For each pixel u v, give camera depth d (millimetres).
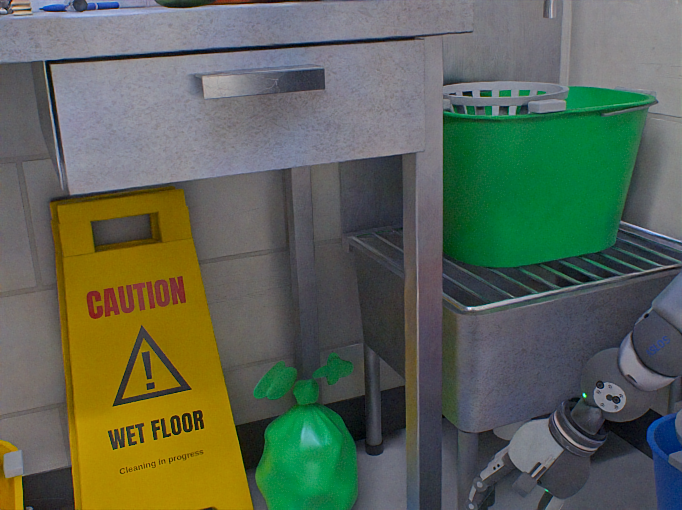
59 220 1271
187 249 1349
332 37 827
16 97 1240
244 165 837
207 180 1398
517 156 1187
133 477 1346
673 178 1410
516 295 1676
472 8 880
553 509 887
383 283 1385
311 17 812
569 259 1657
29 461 1414
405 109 892
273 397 1340
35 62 948
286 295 1522
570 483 853
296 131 849
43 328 1358
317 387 1375
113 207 1298
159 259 1333
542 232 1261
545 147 1198
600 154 1246
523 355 1197
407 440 1089
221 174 830
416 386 1034
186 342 1361
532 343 1196
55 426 1415
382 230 1510
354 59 851
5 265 1304
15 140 1257
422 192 952
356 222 1530
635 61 1451
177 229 1340
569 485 854
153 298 1334
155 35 757
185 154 809
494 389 1197
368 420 1598
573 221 1278
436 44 904
